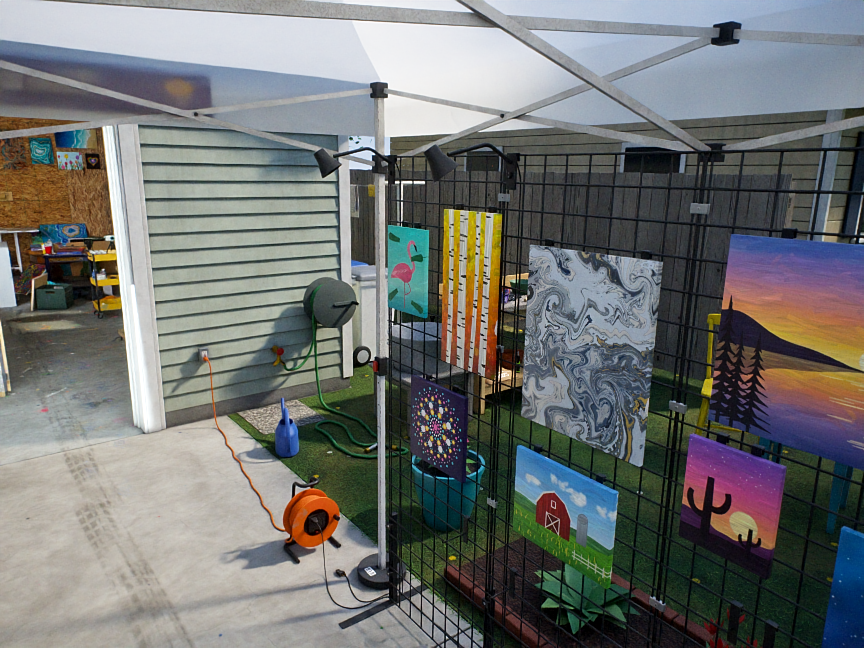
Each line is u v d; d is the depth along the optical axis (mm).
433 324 4848
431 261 8447
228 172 4458
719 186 5216
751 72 1395
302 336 5057
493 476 2072
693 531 1475
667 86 1554
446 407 2179
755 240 1277
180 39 1876
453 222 2019
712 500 1427
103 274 7651
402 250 2265
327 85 2361
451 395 2148
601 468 4005
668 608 2647
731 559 1409
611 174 6024
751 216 5045
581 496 1738
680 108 1534
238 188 4522
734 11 1361
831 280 1178
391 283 2349
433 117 2280
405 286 2279
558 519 1819
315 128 2362
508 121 1986
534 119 1838
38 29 1715
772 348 1278
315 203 4903
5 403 4978
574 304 1667
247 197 4580
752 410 1326
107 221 11248
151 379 4382
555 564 2969
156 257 4281
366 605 2724
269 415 4779
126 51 1925
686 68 1510
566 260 1670
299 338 5043
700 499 1450
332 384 5311
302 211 4844
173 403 4540
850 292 1156
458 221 1999
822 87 1290
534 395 1829
